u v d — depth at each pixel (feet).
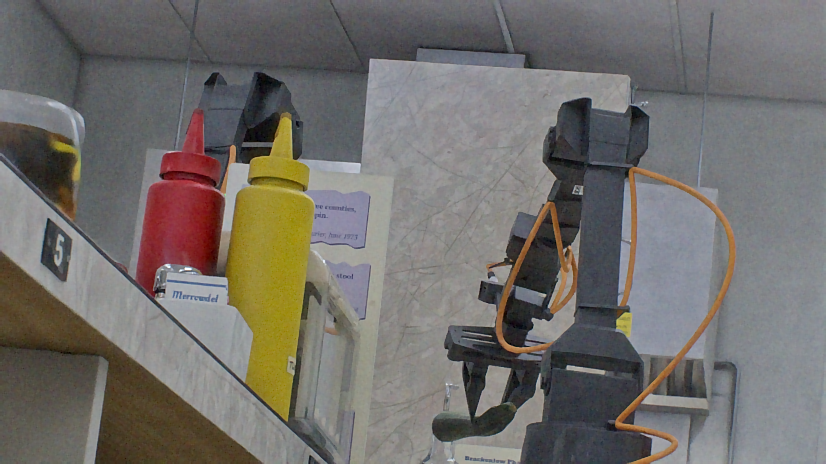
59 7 28.013
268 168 5.662
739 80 27.641
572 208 8.587
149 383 4.436
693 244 24.453
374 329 6.437
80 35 28.979
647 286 24.408
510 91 14.649
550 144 8.211
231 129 8.021
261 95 8.152
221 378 4.810
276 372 5.528
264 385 5.506
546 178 14.564
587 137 8.008
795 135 28.013
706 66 25.291
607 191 7.936
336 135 28.929
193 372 4.583
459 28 27.060
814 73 27.059
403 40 27.716
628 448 7.007
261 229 5.597
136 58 29.632
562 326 14.470
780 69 27.073
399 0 26.377
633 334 24.292
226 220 6.545
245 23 27.793
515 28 26.824
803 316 27.399
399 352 14.635
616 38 26.735
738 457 27.068
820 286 27.464
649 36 26.531
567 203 8.559
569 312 14.469
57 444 4.168
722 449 27.123
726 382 27.332
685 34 26.317
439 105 14.721
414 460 14.562
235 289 5.579
